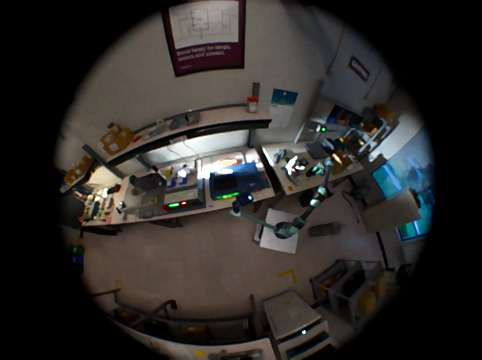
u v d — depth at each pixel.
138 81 0.318
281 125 1.064
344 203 1.747
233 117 0.609
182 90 0.529
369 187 1.522
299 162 1.077
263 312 0.814
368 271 0.652
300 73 0.548
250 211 1.687
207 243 1.384
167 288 0.898
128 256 1.012
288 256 1.292
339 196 1.844
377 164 1.242
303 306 0.566
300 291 0.961
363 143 1.285
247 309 0.849
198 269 1.156
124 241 1.141
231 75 0.536
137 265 0.977
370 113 0.893
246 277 1.136
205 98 0.647
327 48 0.294
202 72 0.465
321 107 0.723
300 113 0.942
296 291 0.970
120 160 0.483
